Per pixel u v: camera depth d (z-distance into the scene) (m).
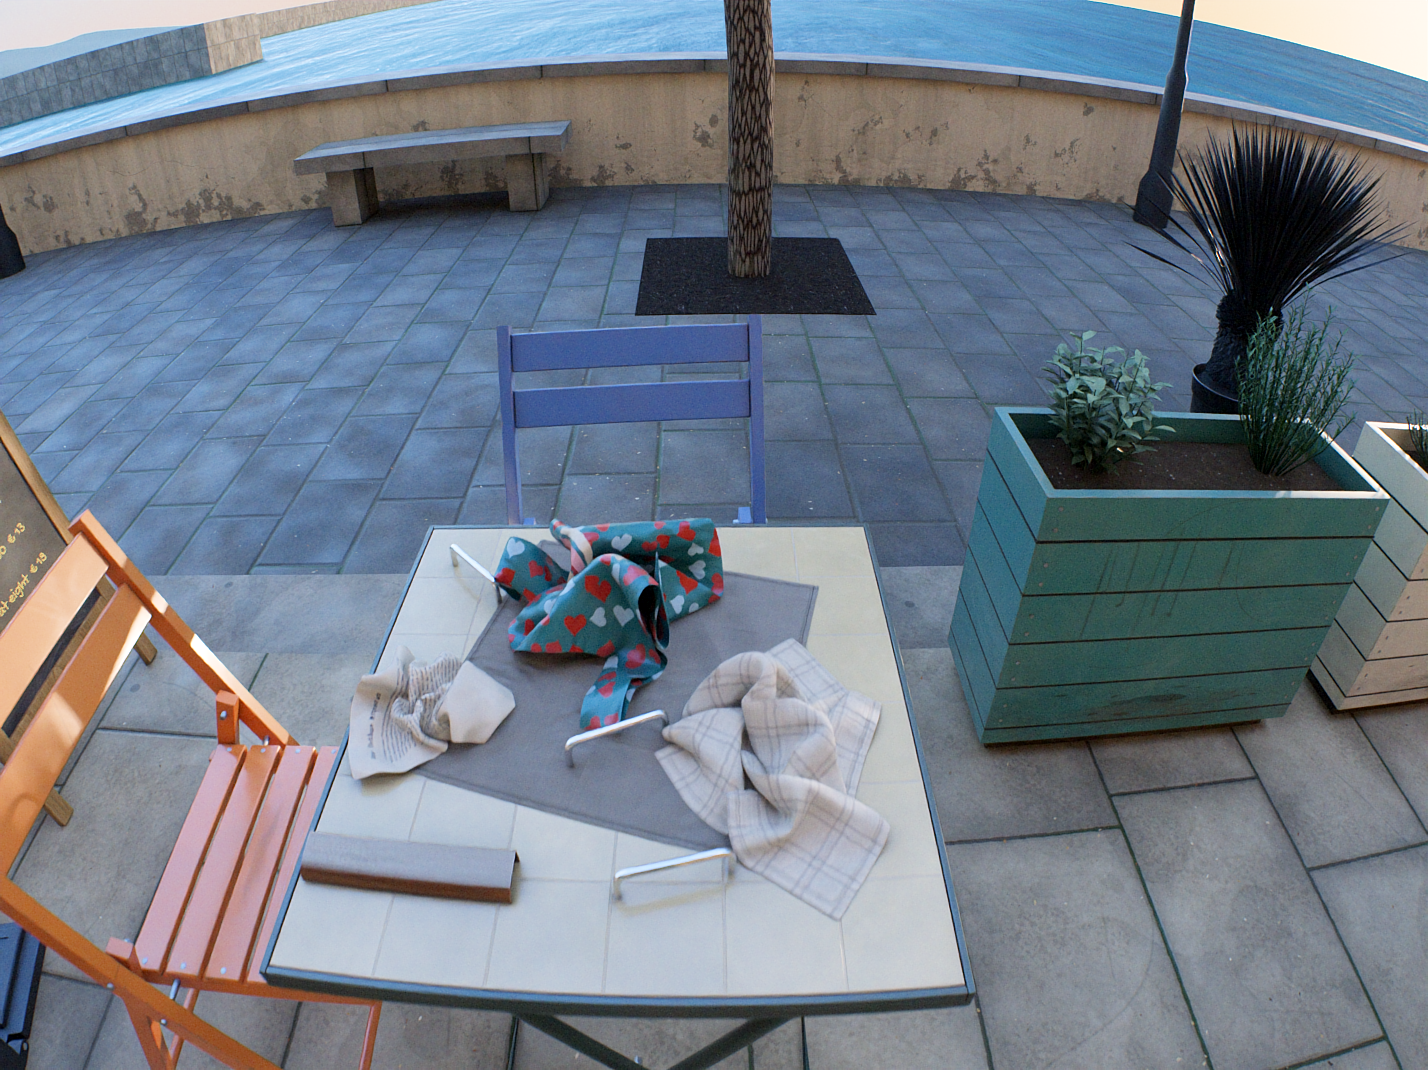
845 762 0.763
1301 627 1.484
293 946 0.604
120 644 0.913
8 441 1.487
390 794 0.731
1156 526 1.332
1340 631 1.645
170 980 0.822
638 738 0.789
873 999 0.583
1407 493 1.424
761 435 1.371
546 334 1.326
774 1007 0.584
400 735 0.786
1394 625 1.497
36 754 0.746
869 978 0.597
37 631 0.796
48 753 0.761
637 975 0.602
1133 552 1.363
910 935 0.624
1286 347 1.416
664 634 0.853
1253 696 1.595
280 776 1.049
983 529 1.616
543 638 0.837
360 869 0.650
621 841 0.699
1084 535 1.340
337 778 0.743
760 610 0.934
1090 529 1.333
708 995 0.589
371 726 0.778
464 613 0.931
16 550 1.477
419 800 0.728
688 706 0.802
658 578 0.849
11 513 1.477
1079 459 1.412
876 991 0.589
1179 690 1.569
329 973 0.590
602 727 0.758
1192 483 1.425
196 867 0.926
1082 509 1.309
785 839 0.687
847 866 0.676
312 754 1.084
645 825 0.711
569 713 0.814
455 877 0.648
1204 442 1.556
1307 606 1.452
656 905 0.651
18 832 0.691
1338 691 1.645
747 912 0.645
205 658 1.039
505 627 0.912
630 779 0.751
